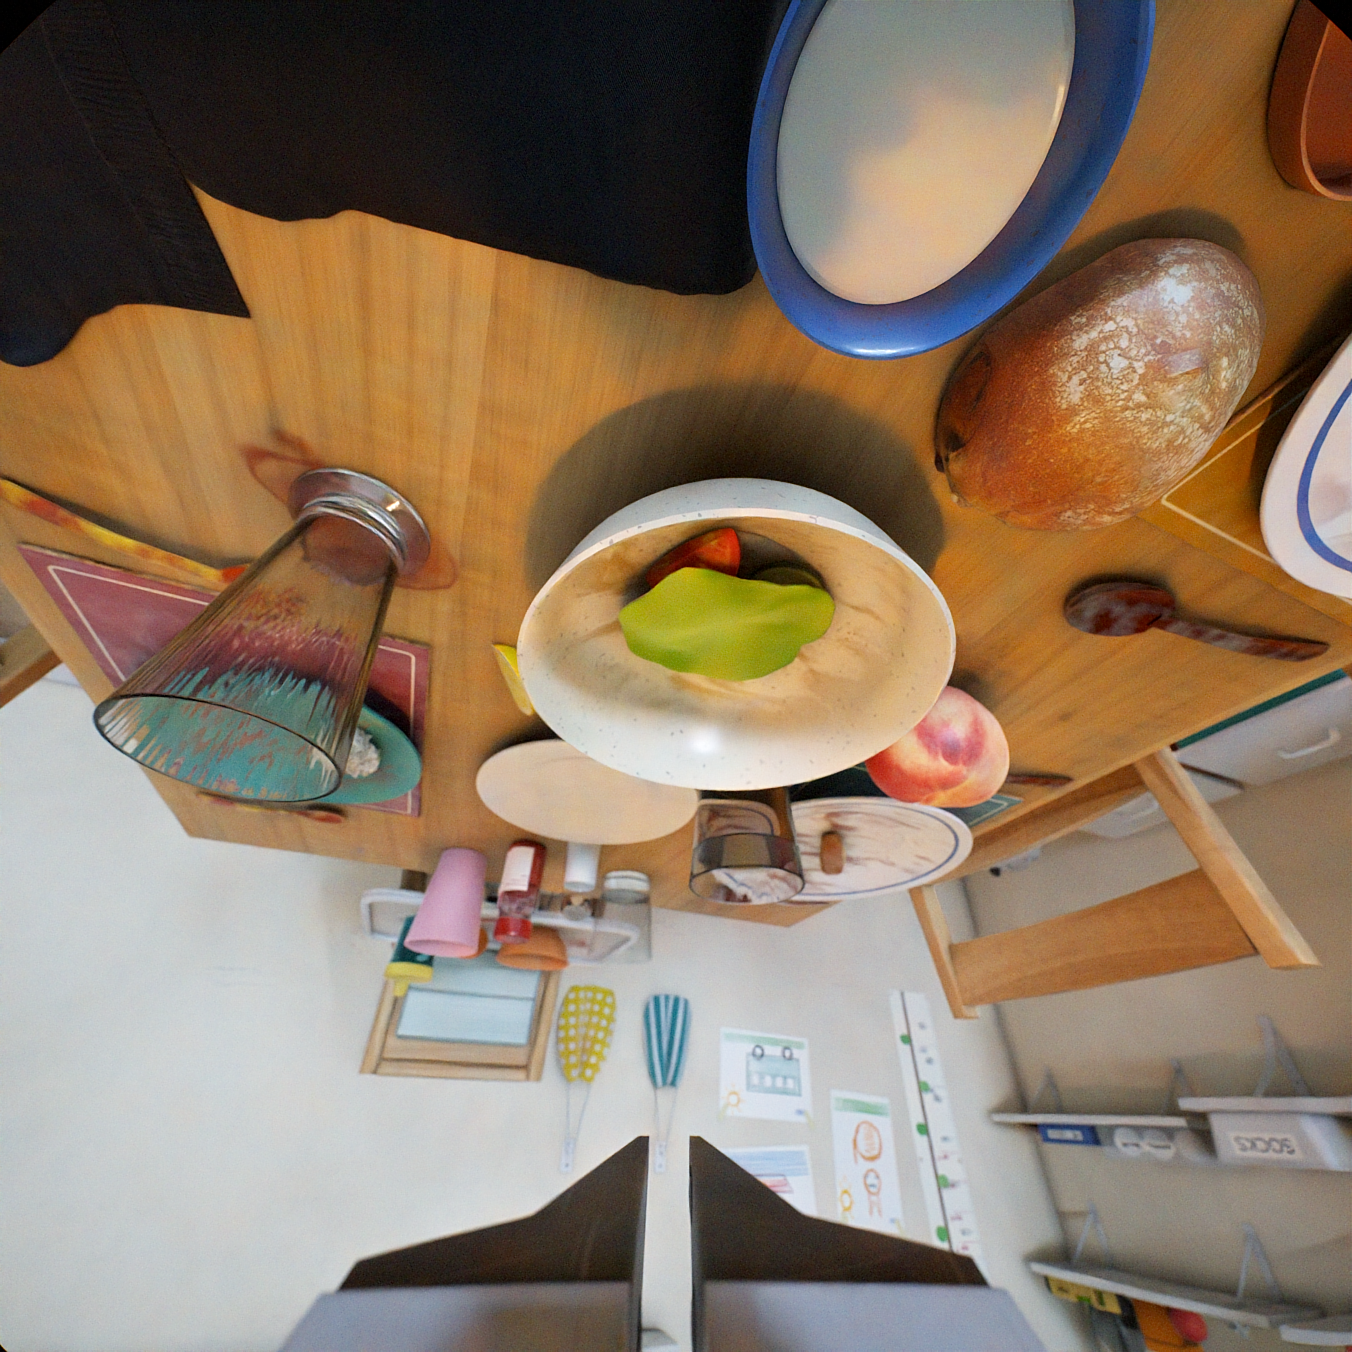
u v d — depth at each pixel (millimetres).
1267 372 244
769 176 176
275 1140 1238
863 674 347
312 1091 1298
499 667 409
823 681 367
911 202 186
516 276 221
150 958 1319
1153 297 190
